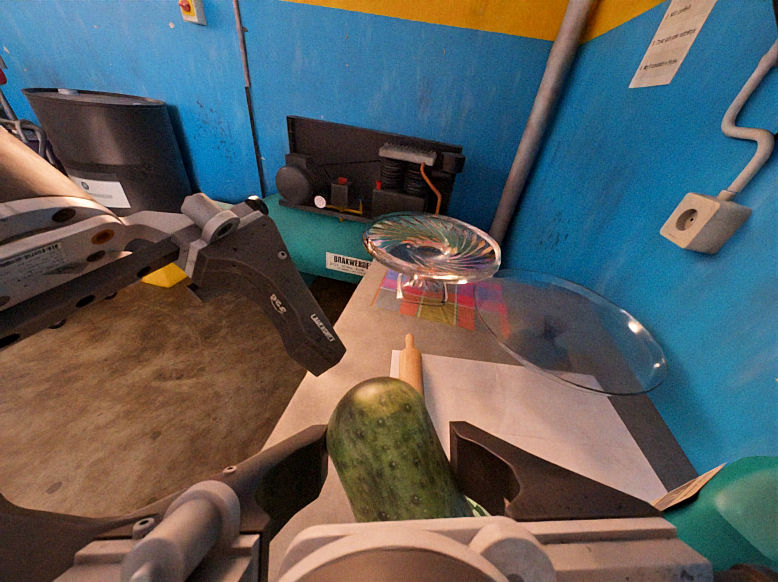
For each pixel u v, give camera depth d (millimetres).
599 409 501
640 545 67
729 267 452
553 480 90
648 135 713
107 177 1567
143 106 1530
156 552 53
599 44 1121
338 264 1657
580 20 1196
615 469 416
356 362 510
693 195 490
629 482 403
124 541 67
